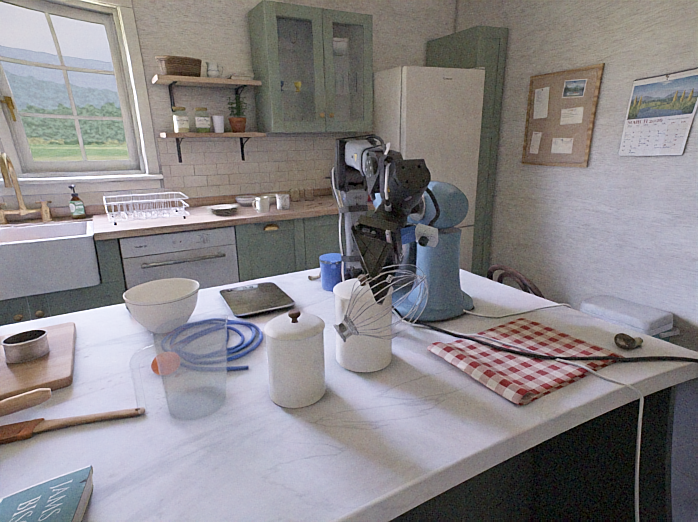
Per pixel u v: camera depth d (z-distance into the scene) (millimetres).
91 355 975
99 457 672
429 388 814
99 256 2289
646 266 2699
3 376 872
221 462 646
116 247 2317
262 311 1148
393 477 611
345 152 987
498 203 3588
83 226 2573
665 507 1041
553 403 770
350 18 2945
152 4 2672
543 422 724
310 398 766
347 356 871
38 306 2216
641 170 2650
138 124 2781
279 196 2789
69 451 690
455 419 728
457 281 1109
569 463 1212
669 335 2521
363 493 585
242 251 2651
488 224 3652
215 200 3062
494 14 3395
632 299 2794
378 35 3424
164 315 1022
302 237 2828
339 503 571
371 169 787
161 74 2762
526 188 3337
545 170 3179
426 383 830
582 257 3029
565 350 939
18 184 2468
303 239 2835
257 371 884
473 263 3679
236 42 2933
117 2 2582
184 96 2849
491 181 3558
